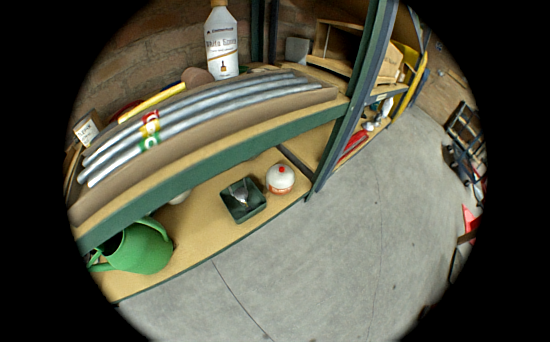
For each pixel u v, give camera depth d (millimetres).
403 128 1268
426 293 312
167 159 138
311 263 499
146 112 181
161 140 138
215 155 157
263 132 184
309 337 299
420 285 355
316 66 491
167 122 162
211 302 373
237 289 421
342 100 277
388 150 968
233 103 178
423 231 547
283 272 475
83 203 70
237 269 471
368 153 918
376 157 900
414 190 733
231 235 448
